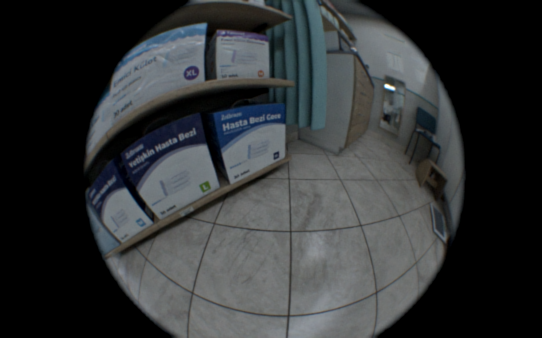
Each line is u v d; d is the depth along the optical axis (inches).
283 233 16.28
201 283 8.99
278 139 21.01
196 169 13.59
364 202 19.60
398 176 25.55
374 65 32.39
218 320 4.88
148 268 6.85
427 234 7.27
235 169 17.54
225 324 4.59
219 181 18.74
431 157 23.18
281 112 18.62
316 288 9.28
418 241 7.97
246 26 9.76
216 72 10.41
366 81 27.04
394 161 33.70
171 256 10.84
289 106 22.27
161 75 5.11
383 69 29.29
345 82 22.39
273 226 17.30
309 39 11.92
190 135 11.26
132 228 7.17
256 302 8.12
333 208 19.39
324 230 16.18
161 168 9.95
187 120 10.19
